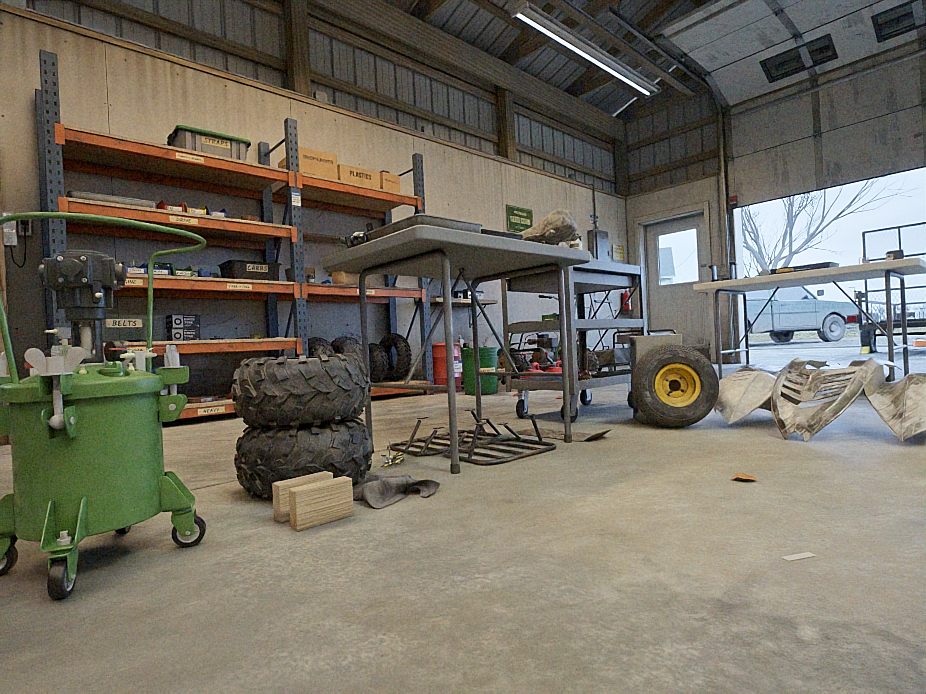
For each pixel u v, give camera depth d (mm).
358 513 1217
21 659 676
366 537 1058
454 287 1904
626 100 7563
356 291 3770
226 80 3736
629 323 2689
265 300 3829
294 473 1307
